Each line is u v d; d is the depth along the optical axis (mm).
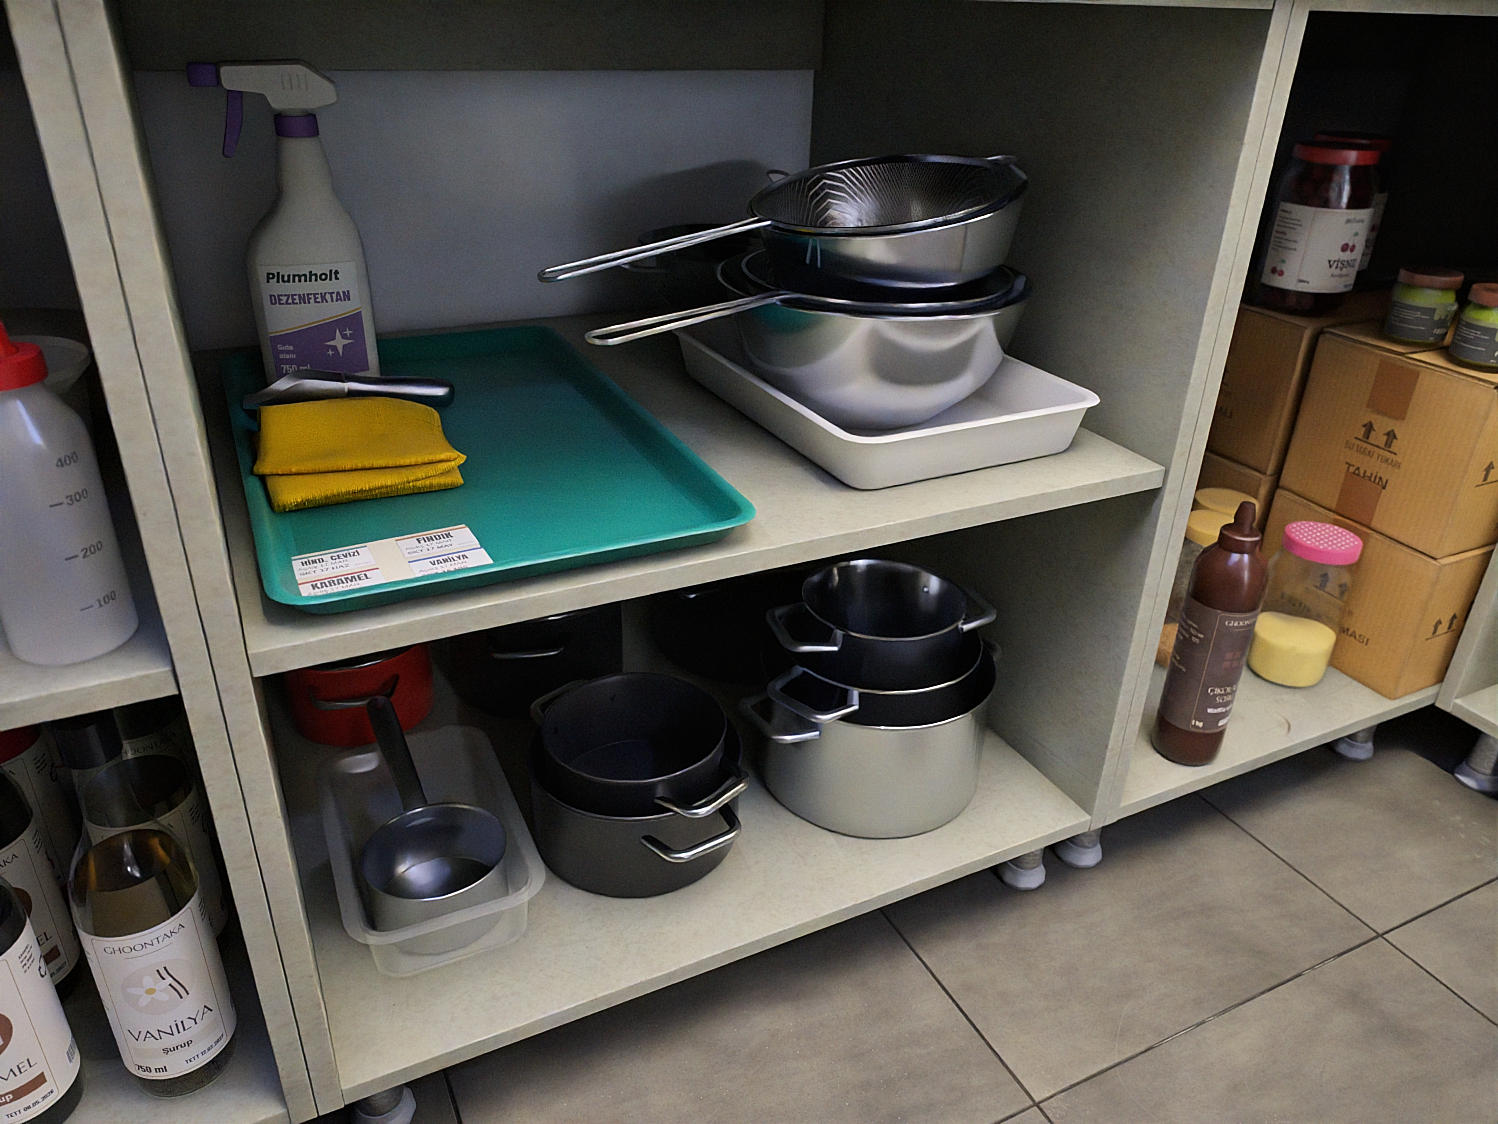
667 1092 948
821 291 898
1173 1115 943
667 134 1261
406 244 1185
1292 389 1345
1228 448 1440
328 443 844
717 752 992
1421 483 1220
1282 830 1273
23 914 744
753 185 1335
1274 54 783
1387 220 1841
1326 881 1201
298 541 755
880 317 851
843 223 1042
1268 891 1185
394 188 1155
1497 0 862
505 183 1204
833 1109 939
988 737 1217
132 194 511
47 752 910
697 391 1065
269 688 1257
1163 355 910
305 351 986
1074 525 1046
